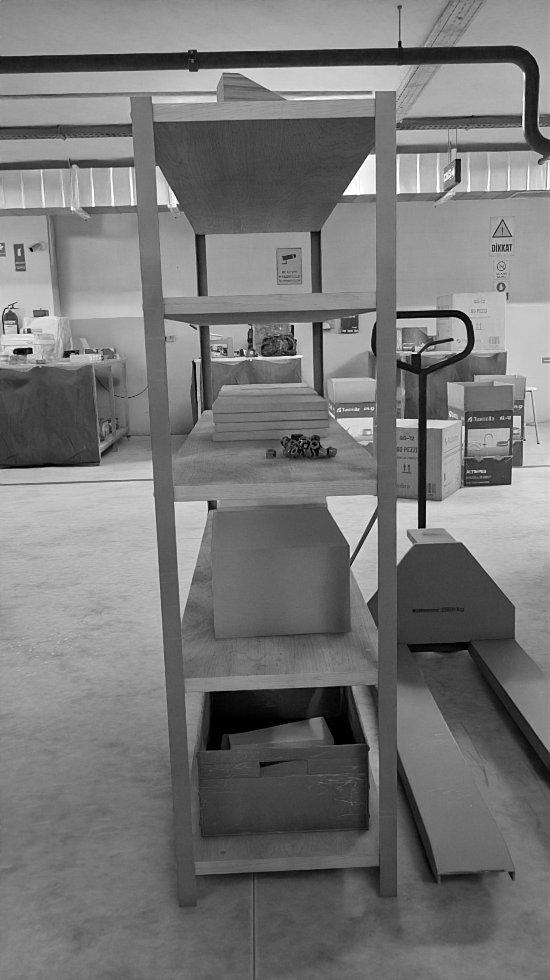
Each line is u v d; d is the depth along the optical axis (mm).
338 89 4967
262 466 1621
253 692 2128
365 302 1383
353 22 3901
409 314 2736
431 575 2651
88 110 5257
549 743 2017
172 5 3637
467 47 3739
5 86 4713
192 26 3890
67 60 3686
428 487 5321
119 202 6719
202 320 1939
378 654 1505
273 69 4556
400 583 2652
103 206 6745
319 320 2464
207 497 1440
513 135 6292
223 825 1651
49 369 7009
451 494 5498
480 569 2652
